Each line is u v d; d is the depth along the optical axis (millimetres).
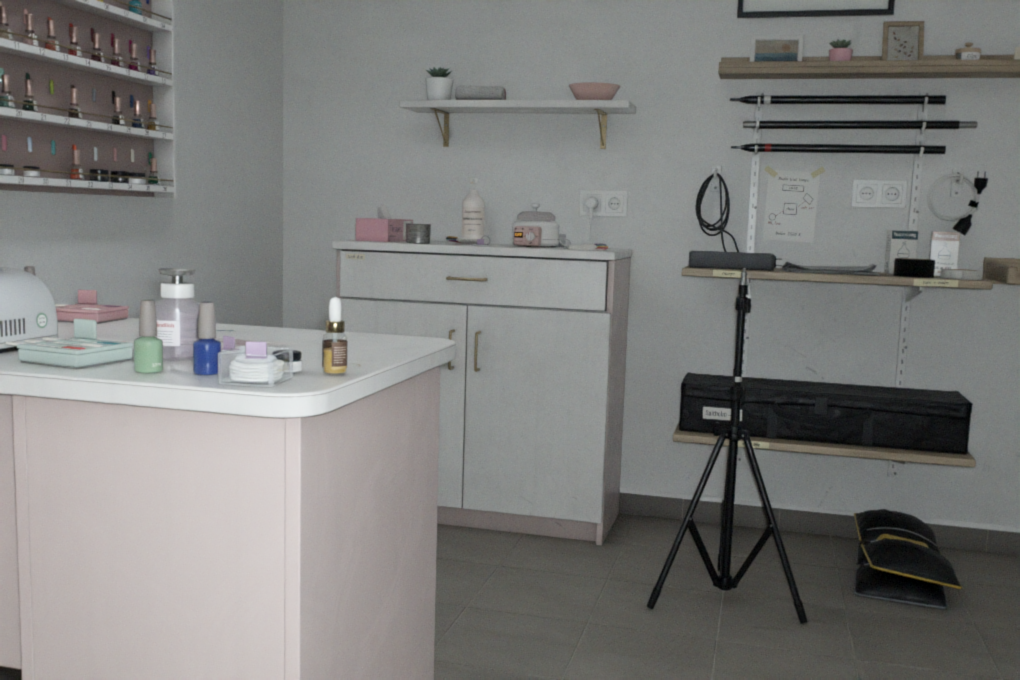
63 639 1130
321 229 3346
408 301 2924
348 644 1182
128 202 2561
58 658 1135
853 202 2893
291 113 3324
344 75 3260
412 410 1350
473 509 2929
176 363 1162
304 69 3294
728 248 3011
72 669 1132
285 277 3401
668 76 2996
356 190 3297
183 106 2771
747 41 2927
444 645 2163
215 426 1046
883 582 2527
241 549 1056
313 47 3277
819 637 2268
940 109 2815
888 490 2974
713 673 2070
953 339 2878
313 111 3303
